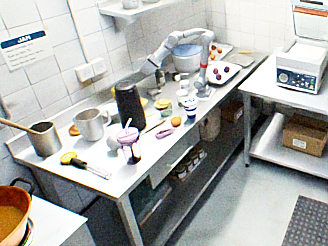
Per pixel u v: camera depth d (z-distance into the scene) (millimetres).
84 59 1727
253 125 3137
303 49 2346
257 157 2507
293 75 2147
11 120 1432
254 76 2361
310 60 2088
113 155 1516
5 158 1443
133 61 2086
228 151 2499
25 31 1407
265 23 2659
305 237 2080
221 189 2388
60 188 1759
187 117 1836
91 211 1924
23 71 1436
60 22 1552
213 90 2112
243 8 2661
